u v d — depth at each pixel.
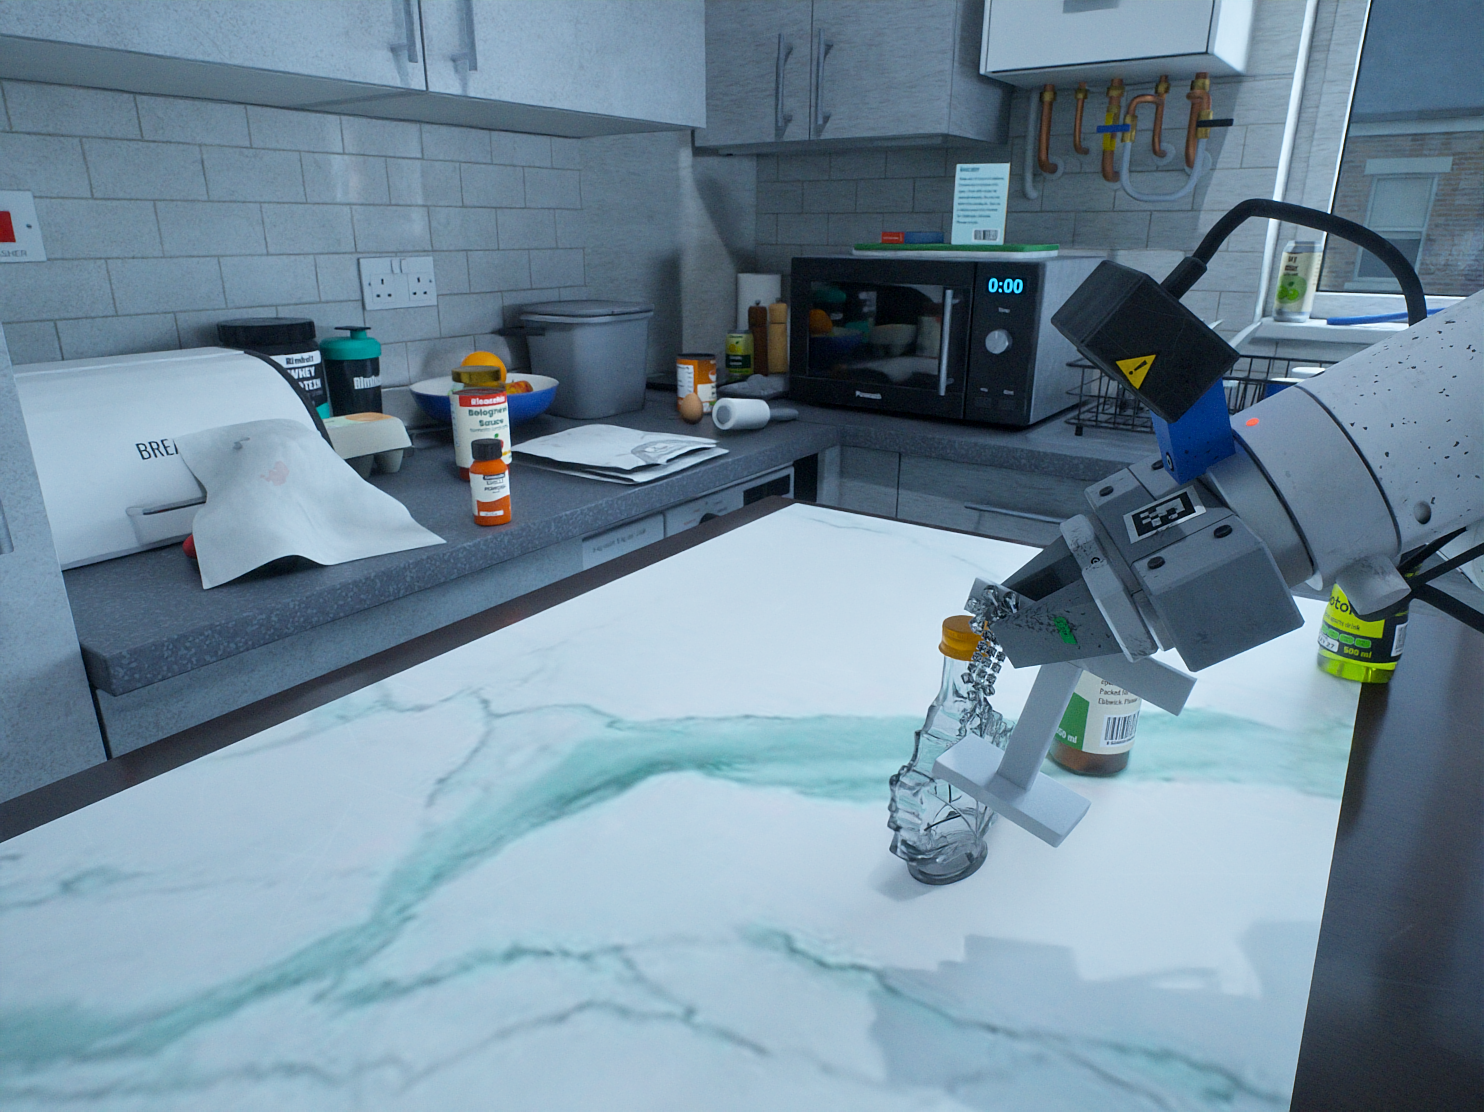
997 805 0.410
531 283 1.868
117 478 1.023
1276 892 0.594
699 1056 0.476
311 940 0.552
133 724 0.860
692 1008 0.505
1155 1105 0.450
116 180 1.262
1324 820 0.667
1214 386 0.350
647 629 0.980
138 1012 0.501
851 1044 0.483
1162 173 1.876
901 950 0.546
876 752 0.751
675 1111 0.446
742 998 0.511
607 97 1.511
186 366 1.171
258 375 1.204
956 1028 0.493
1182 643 0.337
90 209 1.244
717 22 1.999
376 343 1.492
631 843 0.640
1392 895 0.594
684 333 2.294
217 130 1.351
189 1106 0.448
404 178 1.603
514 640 0.953
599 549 1.387
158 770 0.726
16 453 0.748
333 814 0.670
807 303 1.838
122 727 0.853
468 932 0.559
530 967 0.532
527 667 0.894
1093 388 2.060
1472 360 0.324
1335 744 0.765
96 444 1.021
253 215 1.414
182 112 1.311
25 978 0.523
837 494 1.827
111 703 0.841
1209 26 1.527
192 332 1.375
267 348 1.334
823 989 0.518
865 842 0.641
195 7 1.013
